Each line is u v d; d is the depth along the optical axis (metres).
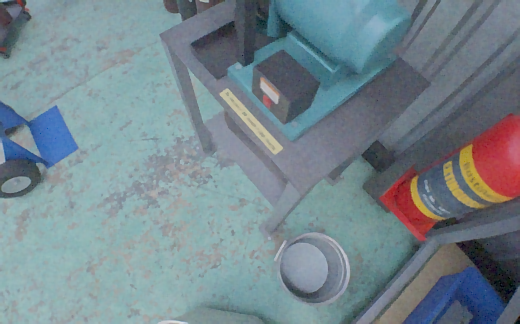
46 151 1.422
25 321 1.064
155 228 1.273
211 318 0.863
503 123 0.403
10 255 1.188
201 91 1.607
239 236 1.264
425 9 0.794
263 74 0.522
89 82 1.628
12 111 1.337
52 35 1.805
